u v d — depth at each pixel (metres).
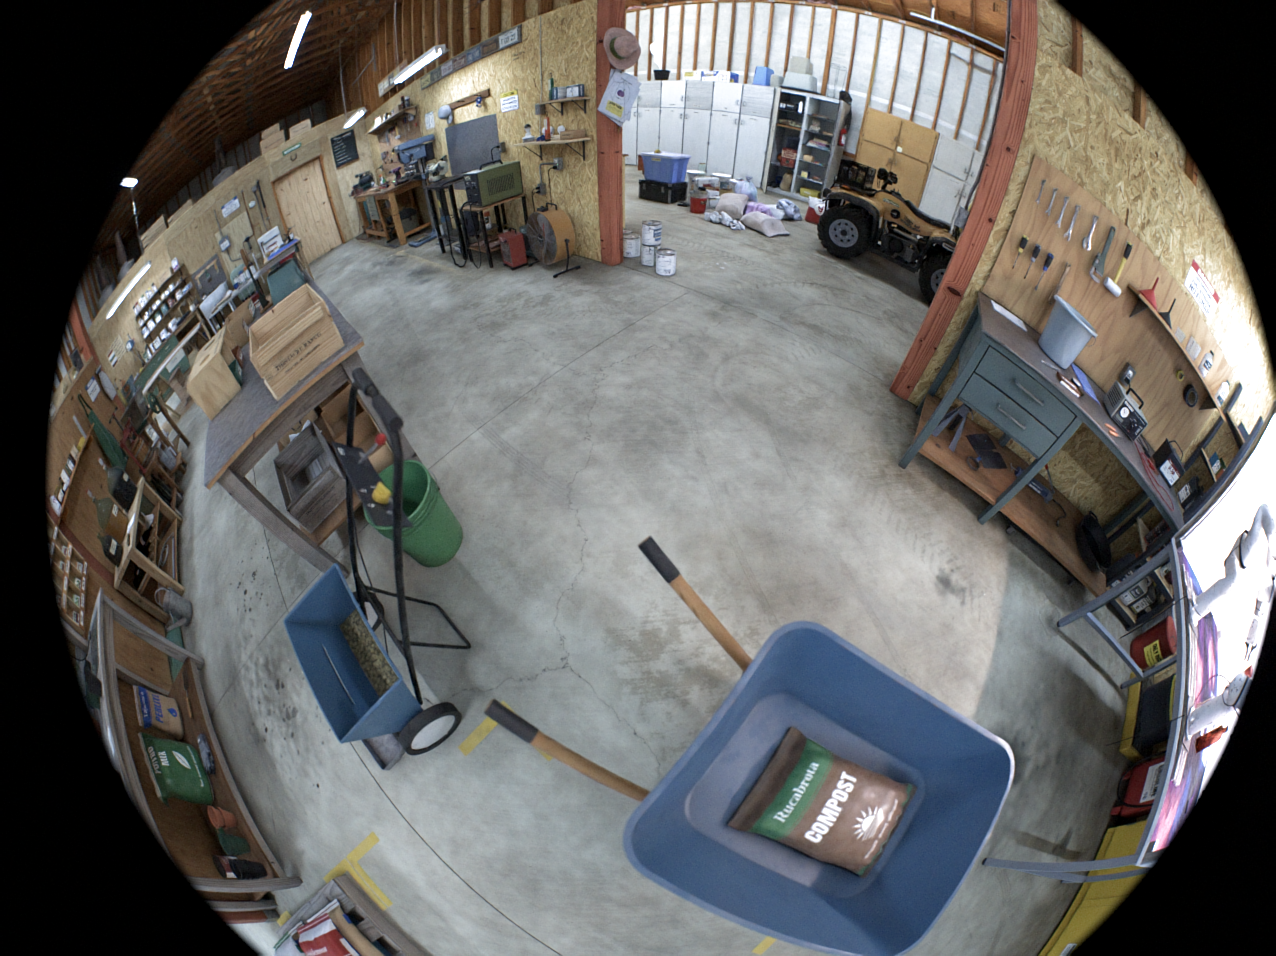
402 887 0.594
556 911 0.675
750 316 2.566
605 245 2.863
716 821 0.674
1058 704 0.987
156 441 1.124
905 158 3.644
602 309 2.537
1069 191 0.636
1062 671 1.086
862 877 0.528
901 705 0.671
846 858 0.529
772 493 1.683
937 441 1.706
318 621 0.908
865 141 3.849
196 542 1.224
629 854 0.466
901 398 2.155
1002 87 0.522
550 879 0.757
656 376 2.110
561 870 0.784
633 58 1.561
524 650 1.244
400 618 0.746
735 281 2.908
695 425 1.901
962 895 0.536
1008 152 0.766
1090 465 1.325
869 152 3.946
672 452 1.794
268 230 3.080
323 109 3.509
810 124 4.372
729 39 3.782
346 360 0.936
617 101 1.817
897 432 1.967
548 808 0.922
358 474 0.691
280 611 1.155
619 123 1.996
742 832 0.654
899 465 1.812
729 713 0.666
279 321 0.856
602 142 2.107
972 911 0.447
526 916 0.642
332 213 4.109
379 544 1.430
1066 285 0.962
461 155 2.919
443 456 1.732
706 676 1.227
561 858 0.813
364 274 3.368
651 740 1.091
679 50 4.401
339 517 1.242
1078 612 1.100
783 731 0.809
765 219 3.707
